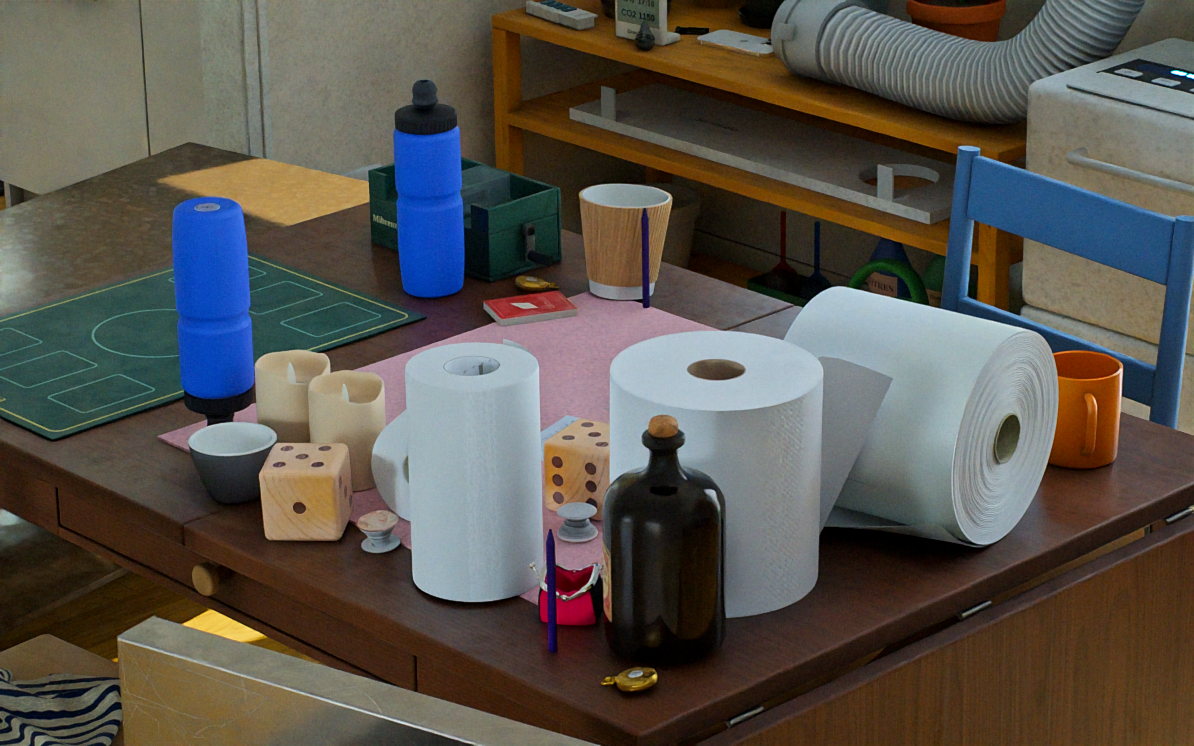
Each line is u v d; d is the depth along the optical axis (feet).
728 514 10.079
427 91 12.574
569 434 10.881
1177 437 11.452
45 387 11.999
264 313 12.658
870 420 10.432
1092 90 15.566
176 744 8.680
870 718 10.068
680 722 9.623
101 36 20.217
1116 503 10.951
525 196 13.218
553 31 18.384
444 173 12.624
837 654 10.036
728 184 17.699
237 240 11.250
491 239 12.898
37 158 21.050
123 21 20.015
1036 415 10.731
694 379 10.176
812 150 17.922
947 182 17.396
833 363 10.387
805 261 19.386
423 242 12.701
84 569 15.206
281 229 13.573
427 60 18.737
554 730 10.047
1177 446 11.380
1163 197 15.371
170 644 8.630
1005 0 17.240
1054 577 11.020
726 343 10.442
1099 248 12.835
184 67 19.694
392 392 11.906
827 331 10.629
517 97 18.841
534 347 12.291
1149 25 17.182
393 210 13.262
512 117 18.798
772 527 10.142
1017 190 13.123
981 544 10.648
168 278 13.029
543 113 18.805
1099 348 12.919
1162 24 17.121
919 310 10.656
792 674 9.914
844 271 19.182
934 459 10.353
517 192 13.246
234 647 8.609
